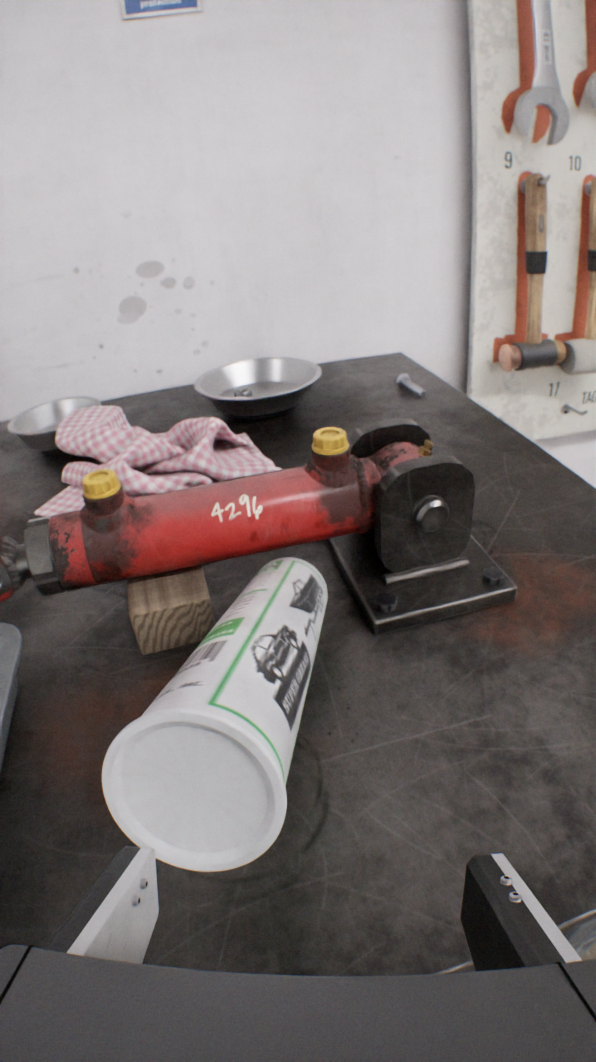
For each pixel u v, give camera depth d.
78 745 0.307
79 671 0.355
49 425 0.685
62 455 0.640
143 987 0.066
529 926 0.094
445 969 0.197
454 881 0.228
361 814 0.261
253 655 0.196
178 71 0.623
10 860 0.248
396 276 0.837
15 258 0.701
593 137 0.739
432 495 0.358
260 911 0.226
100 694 0.338
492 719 0.299
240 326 0.827
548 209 0.792
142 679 0.346
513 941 0.092
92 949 0.089
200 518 0.352
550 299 0.874
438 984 0.067
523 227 0.800
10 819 0.268
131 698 0.334
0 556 0.342
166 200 0.710
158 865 0.246
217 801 0.152
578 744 0.278
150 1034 0.057
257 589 0.285
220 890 0.235
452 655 0.341
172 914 0.226
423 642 0.353
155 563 0.355
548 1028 0.056
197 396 0.757
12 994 0.061
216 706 0.155
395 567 0.383
